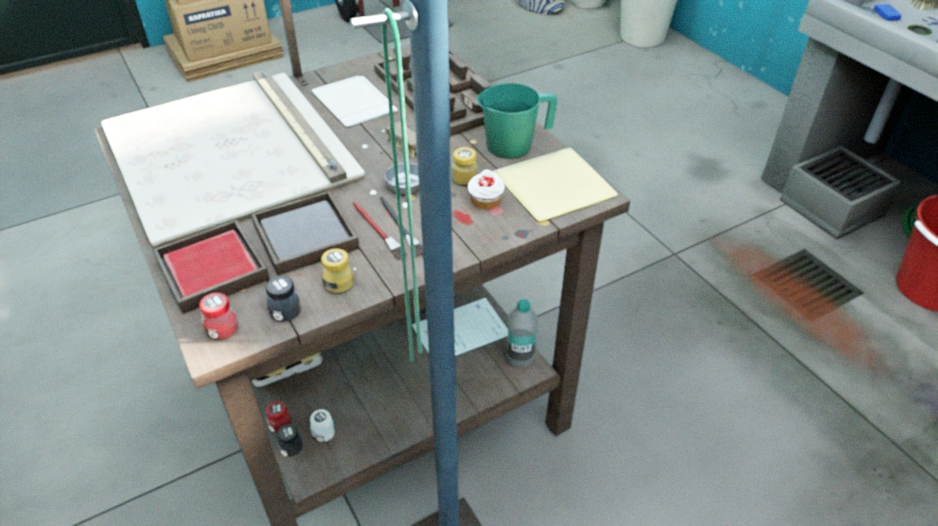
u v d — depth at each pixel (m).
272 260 1.256
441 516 1.591
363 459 1.595
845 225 2.464
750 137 2.943
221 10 3.173
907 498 1.810
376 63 1.752
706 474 1.858
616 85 3.236
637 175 2.762
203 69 3.265
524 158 1.510
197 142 1.521
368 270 1.272
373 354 1.806
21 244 2.487
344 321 1.201
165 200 1.383
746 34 3.242
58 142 2.924
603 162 2.822
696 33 3.495
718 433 1.945
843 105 2.491
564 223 1.361
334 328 1.199
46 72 3.325
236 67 3.339
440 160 0.943
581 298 1.590
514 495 1.817
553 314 2.253
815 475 1.855
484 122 1.493
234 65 3.319
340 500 1.808
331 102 1.656
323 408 1.691
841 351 2.146
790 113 2.520
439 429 1.357
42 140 2.934
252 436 1.304
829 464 1.878
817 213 2.526
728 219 2.577
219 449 1.912
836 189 2.458
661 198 2.662
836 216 2.462
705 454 1.899
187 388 2.053
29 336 2.192
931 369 2.098
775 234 2.519
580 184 1.439
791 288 2.500
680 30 3.579
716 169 2.788
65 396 2.034
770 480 1.845
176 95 3.180
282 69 3.342
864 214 2.489
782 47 3.102
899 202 2.644
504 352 1.810
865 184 2.479
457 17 3.720
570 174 1.463
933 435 1.940
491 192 1.363
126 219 2.581
